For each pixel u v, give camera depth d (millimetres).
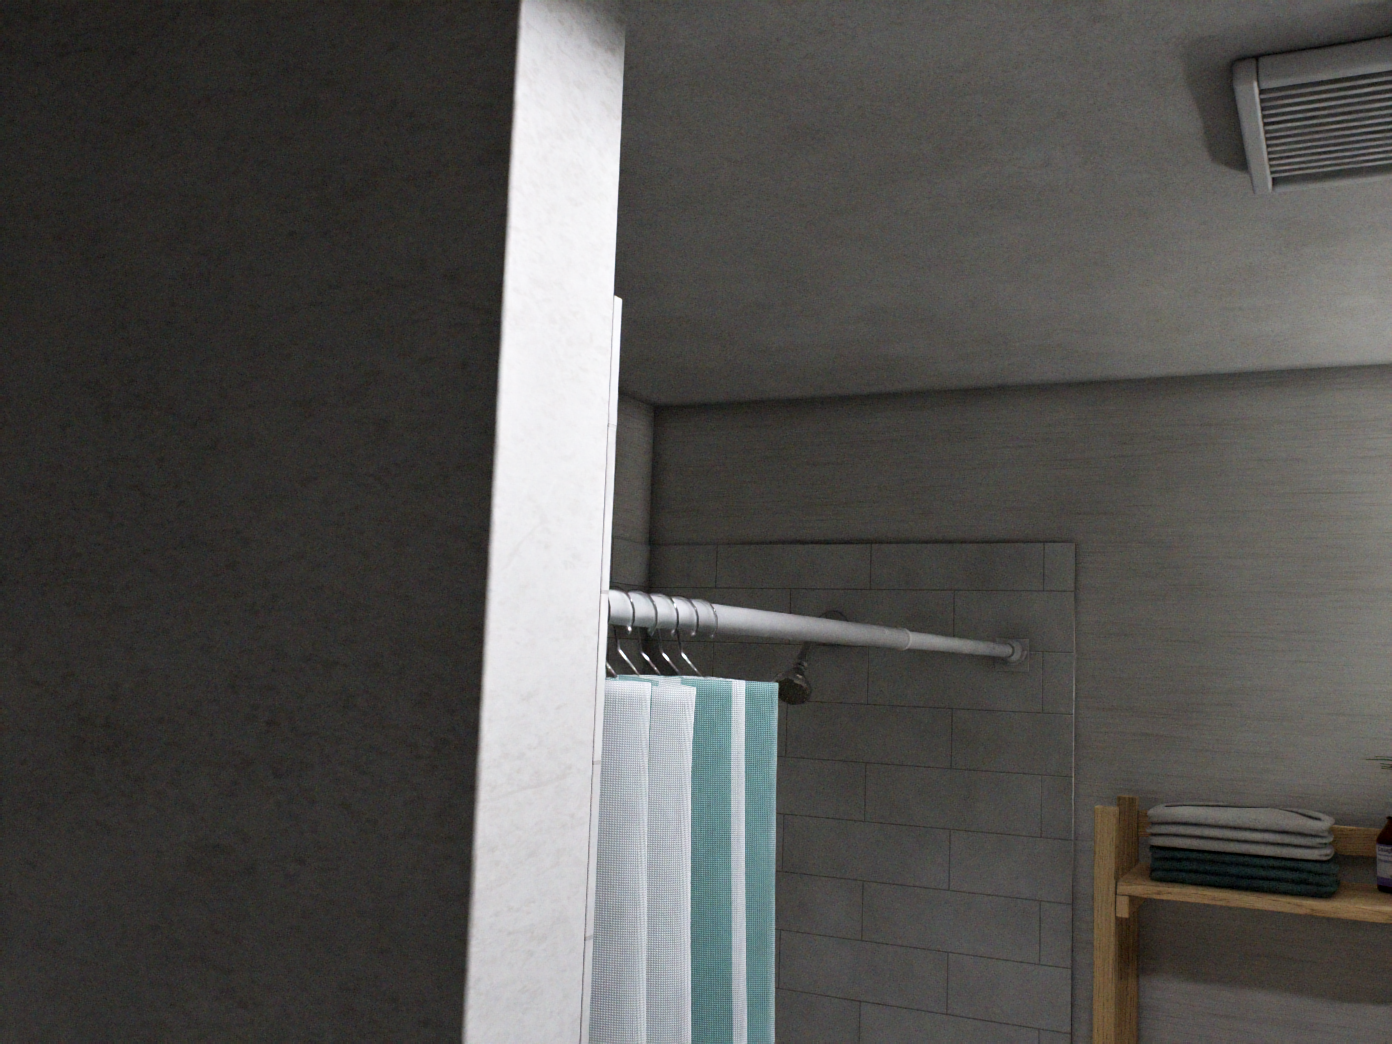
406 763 682
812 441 2378
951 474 2257
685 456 2490
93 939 767
